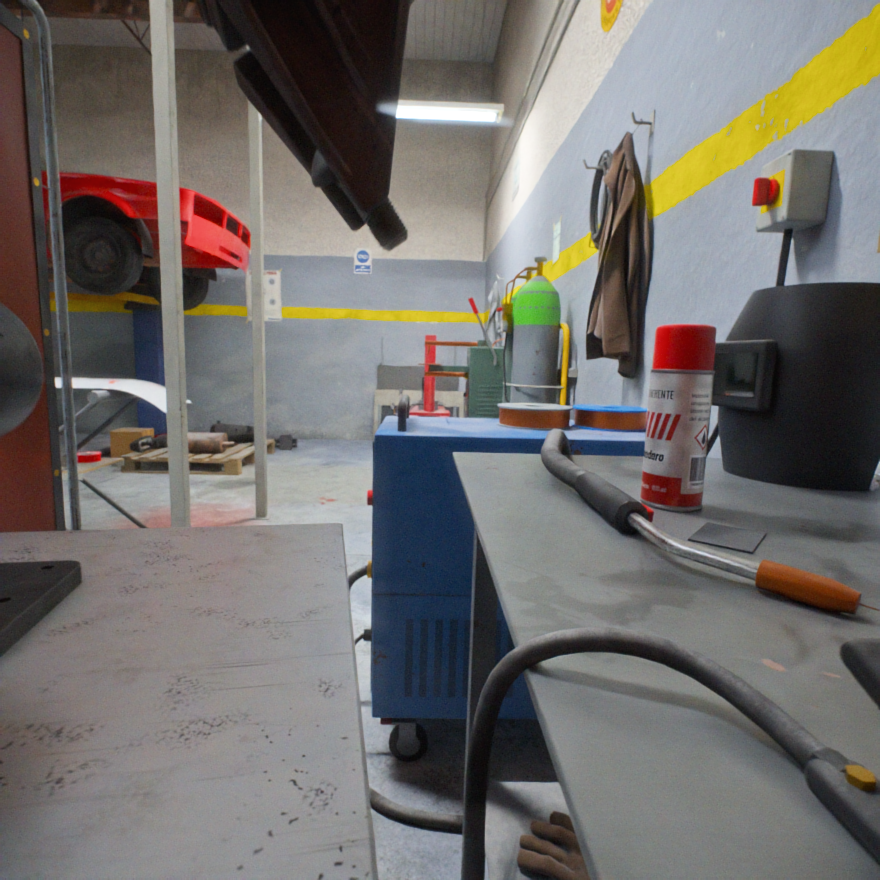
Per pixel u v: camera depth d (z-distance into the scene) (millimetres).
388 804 1225
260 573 312
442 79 6414
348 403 6921
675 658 257
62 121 6373
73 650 226
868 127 942
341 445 6523
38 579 270
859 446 705
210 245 4573
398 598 1298
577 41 2808
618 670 281
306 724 184
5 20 1189
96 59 6289
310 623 254
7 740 172
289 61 184
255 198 3200
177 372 2192
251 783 158
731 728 238
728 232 1371
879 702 172
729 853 176
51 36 6112
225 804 150
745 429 777
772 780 208
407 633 1310
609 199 2129
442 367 3887
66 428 1438
